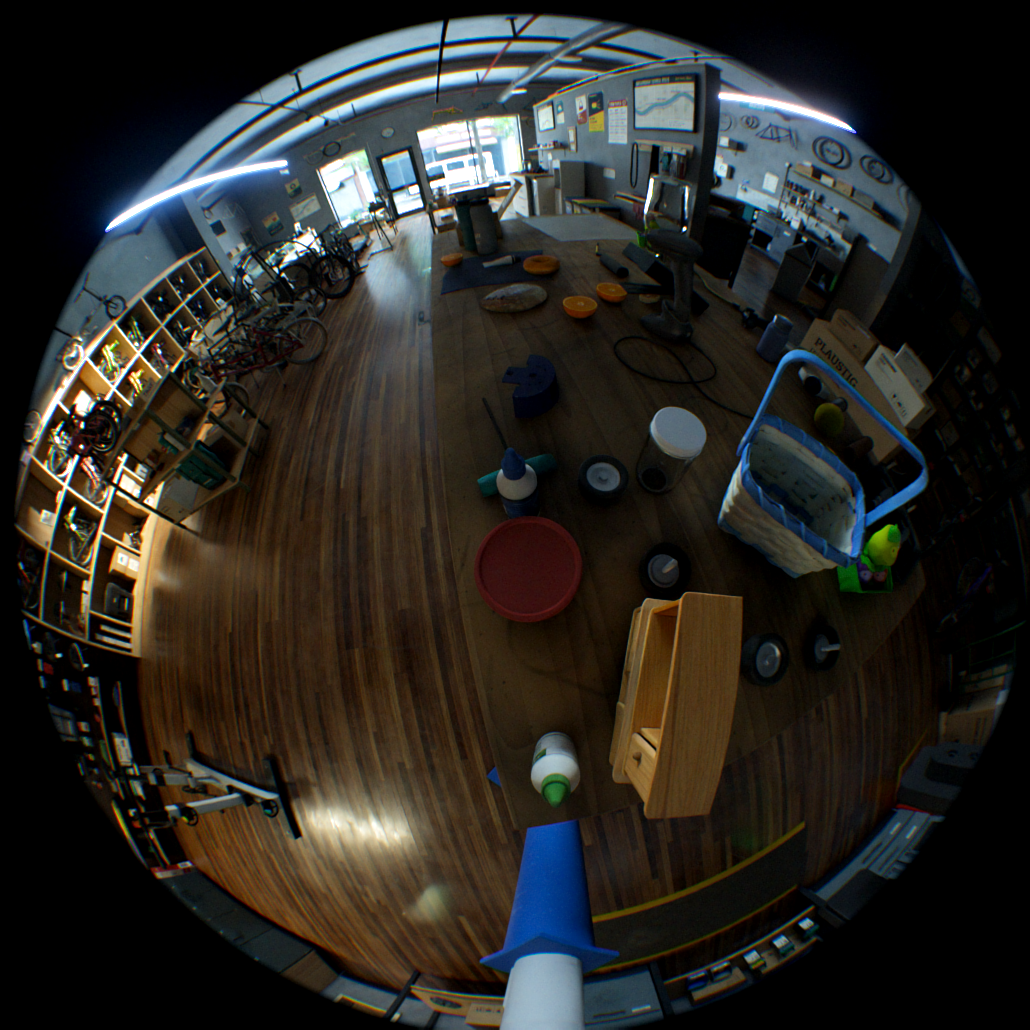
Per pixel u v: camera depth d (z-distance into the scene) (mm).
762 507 238
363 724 1017
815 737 757
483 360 502
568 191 2295
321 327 1918
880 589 243
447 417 452
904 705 600
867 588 251
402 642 1151
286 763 919
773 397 426
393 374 1825
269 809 673
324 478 1532
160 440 905
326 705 1050
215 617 1251
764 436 301
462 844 784
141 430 892
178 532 1590
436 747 974
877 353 675
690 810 128
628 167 1456
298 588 1282
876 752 563
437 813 851
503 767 264
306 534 1399
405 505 1399
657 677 234
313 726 1008
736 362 465
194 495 1476
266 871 524
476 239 710
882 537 220
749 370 455
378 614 1204
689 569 308
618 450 400
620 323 524
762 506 237
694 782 137
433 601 1210
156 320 1214
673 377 451
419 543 1316
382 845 766
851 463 359
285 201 3108
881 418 130
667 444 274
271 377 2191
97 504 838
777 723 239
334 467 1554
